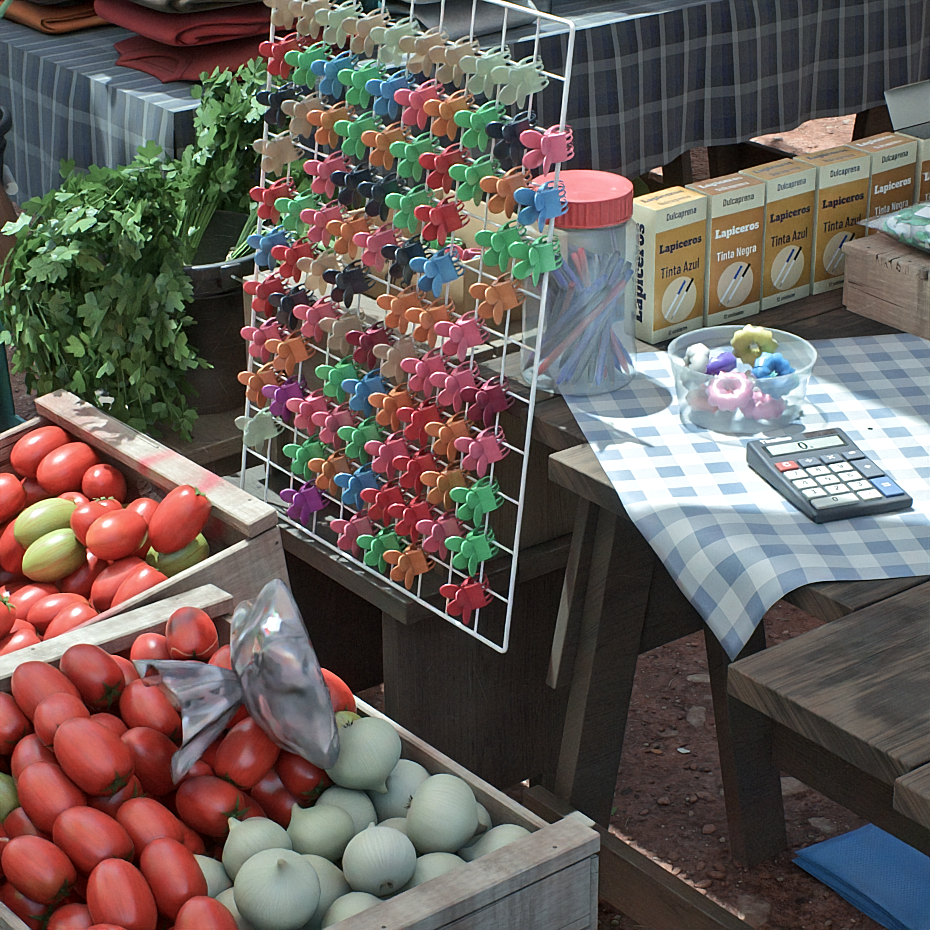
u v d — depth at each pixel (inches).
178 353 110.09
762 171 101.40
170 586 98.67
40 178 139.71
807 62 154.39
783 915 109.09
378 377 99.59
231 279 114.10
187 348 109.73
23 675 89.10
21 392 166.91
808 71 154.83
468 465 94.82
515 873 79.14
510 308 92.27
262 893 77.61
